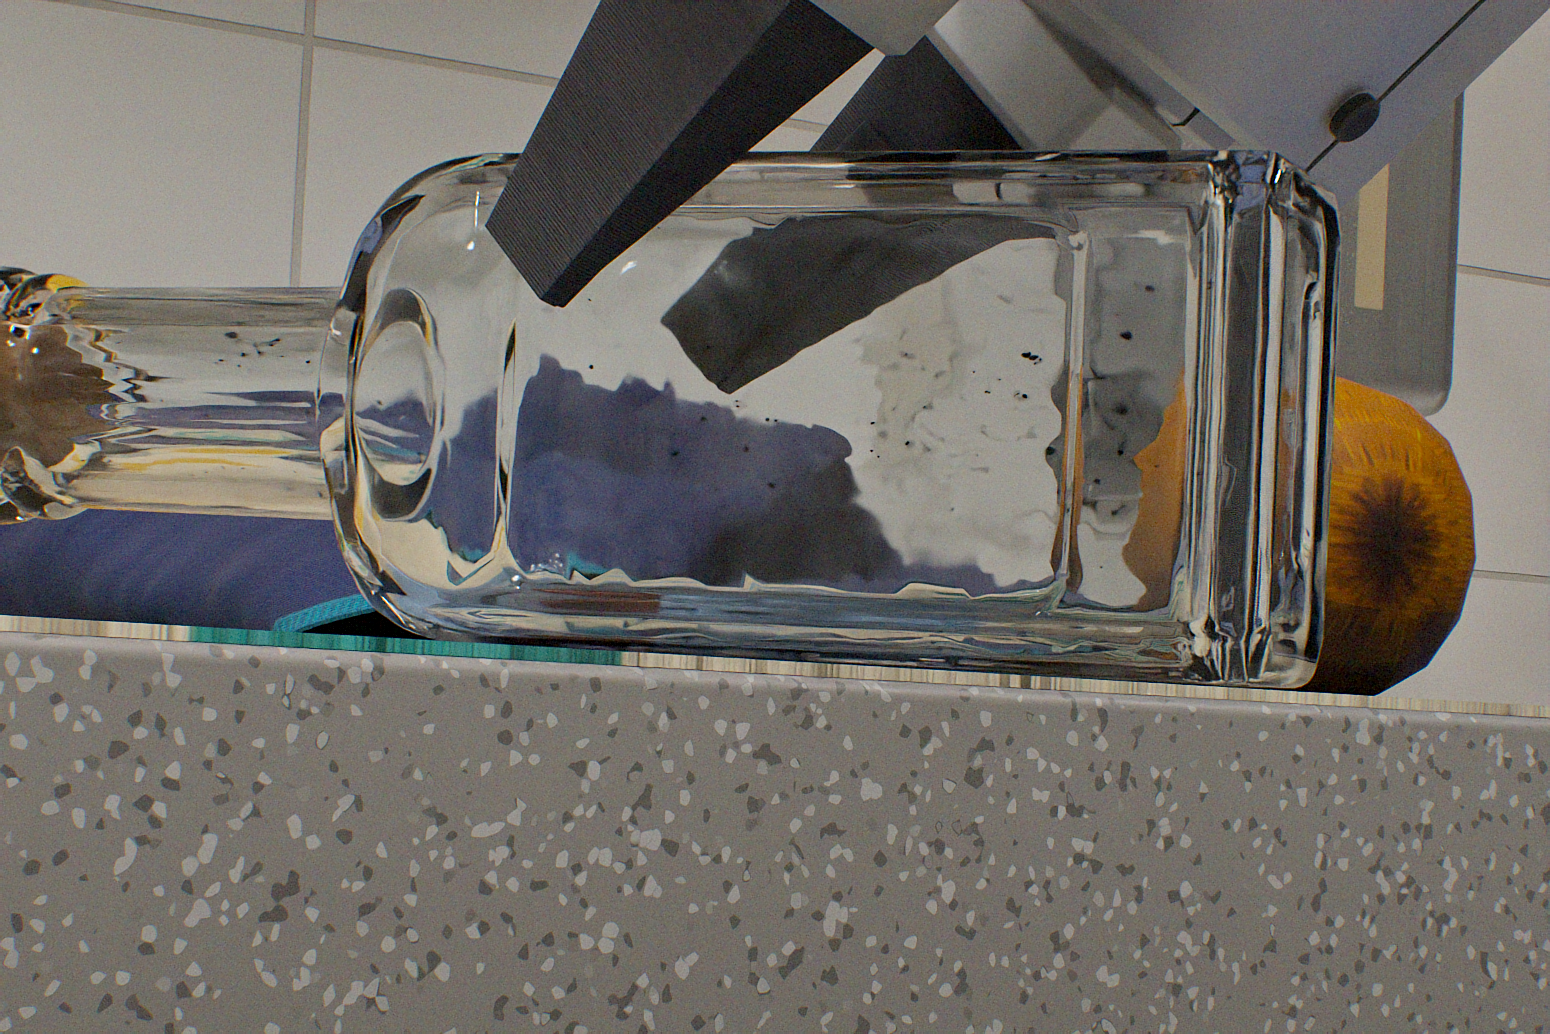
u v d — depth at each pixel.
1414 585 0.594
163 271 0.931
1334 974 0.326
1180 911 0.314
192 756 0.257
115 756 0.253
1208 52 0.380
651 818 0.280
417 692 0.268
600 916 0.278
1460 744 0.336
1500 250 1.237
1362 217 1.088
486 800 0.271
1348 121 0.406
